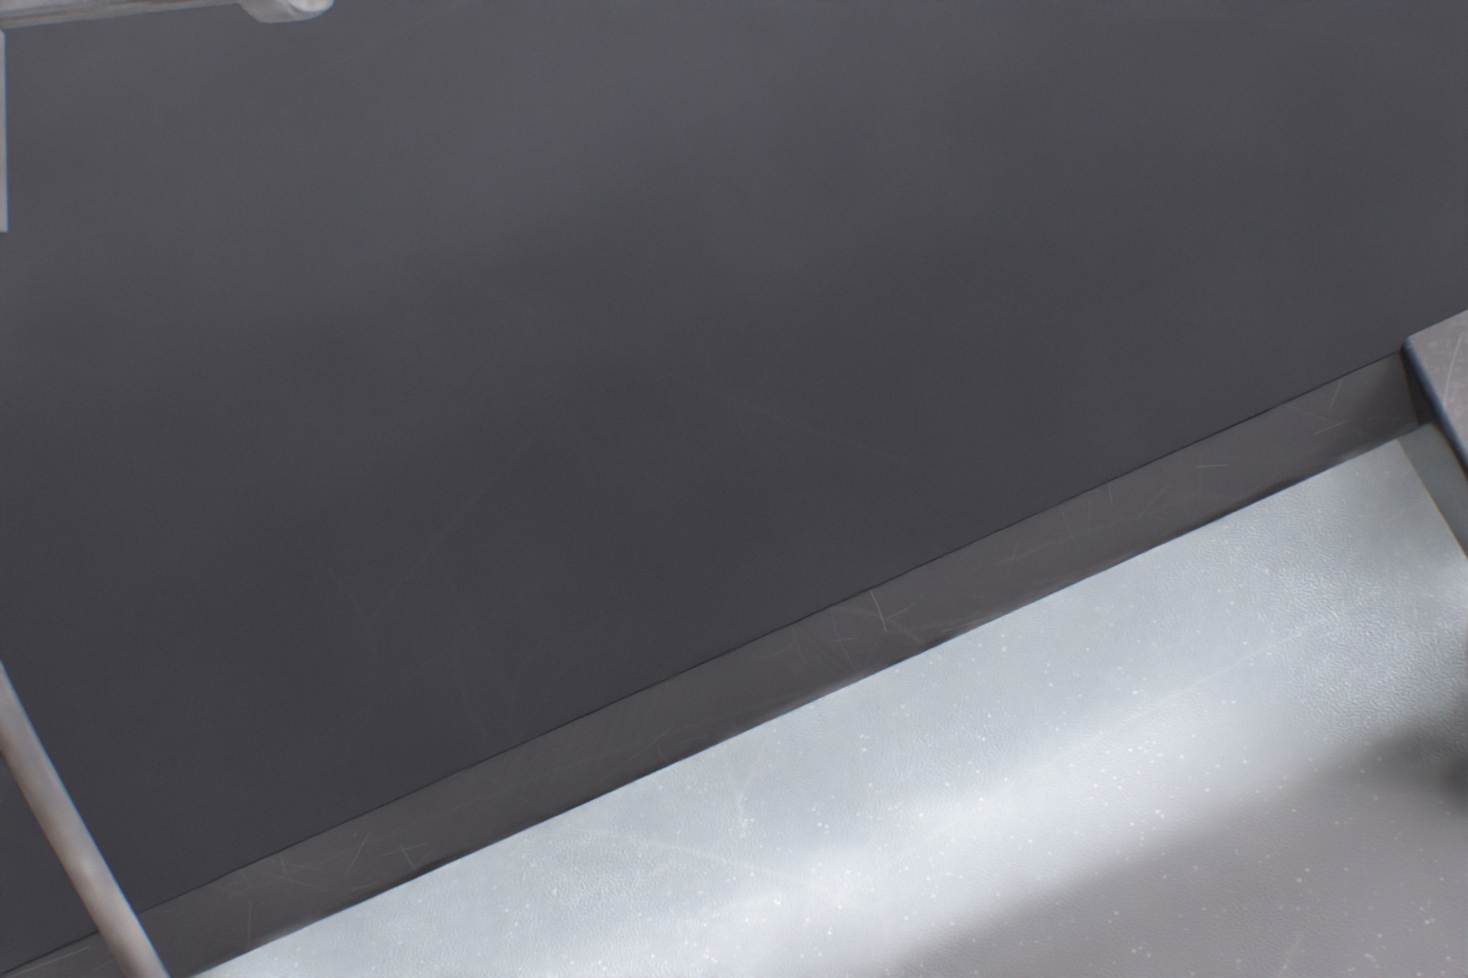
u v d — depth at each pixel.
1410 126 0.607
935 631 0.637
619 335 0.586
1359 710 0.657
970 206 0.591
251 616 0.595
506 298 0.576
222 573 0.589
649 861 0.683
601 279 0.579
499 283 0.574
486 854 0.698
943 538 0.626
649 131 0.567
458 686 0.614
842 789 0.683
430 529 0.595
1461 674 0.656
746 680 0.631
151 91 0.540
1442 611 0.670
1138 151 0.595
